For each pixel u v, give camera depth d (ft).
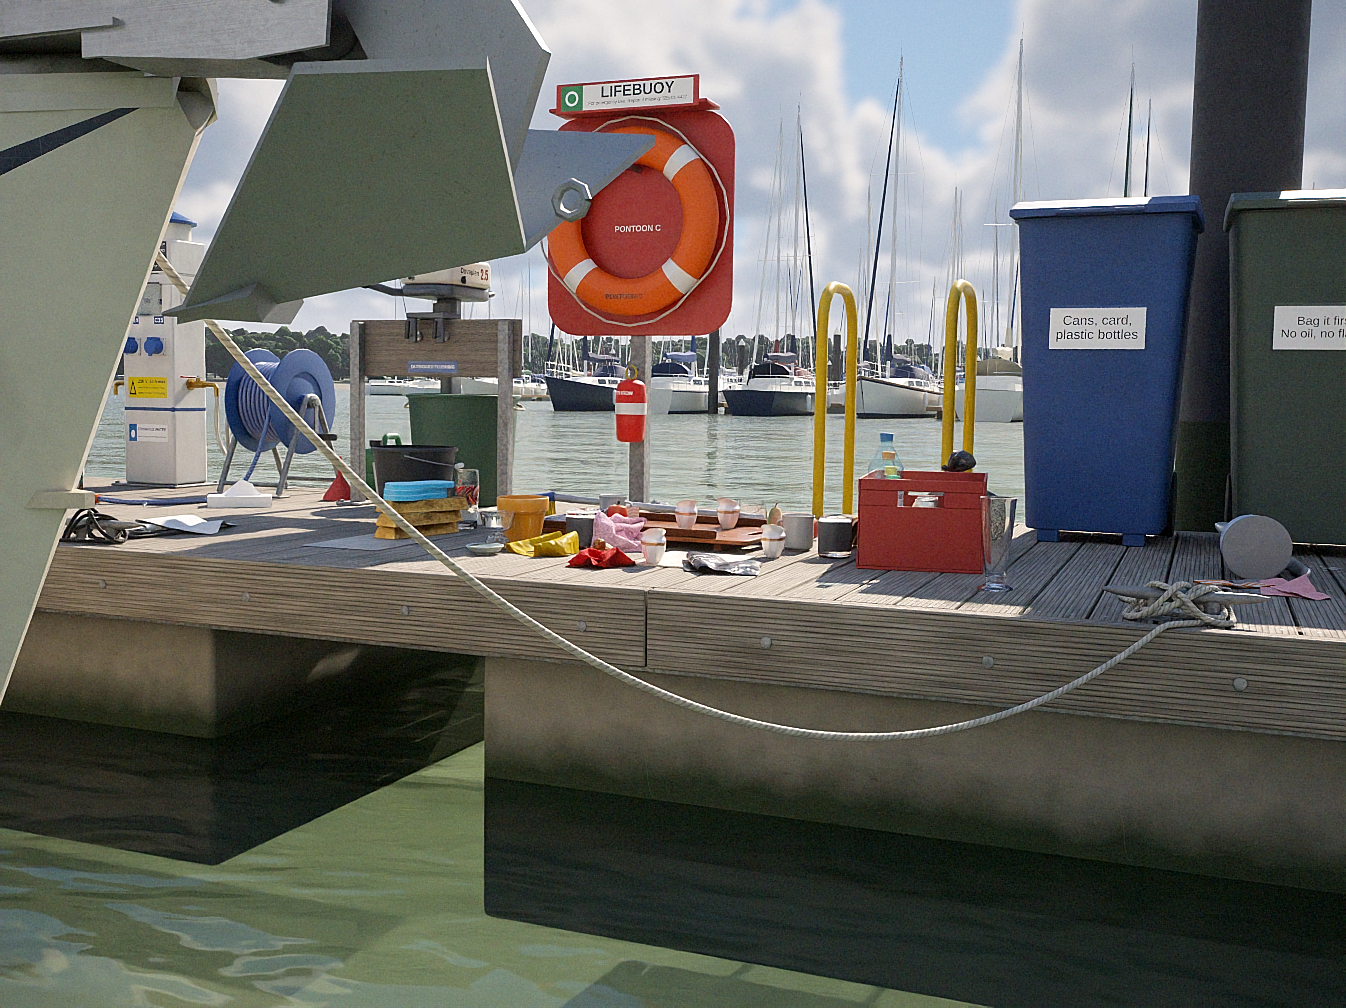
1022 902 9.028
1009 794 9.006
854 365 15.595
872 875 9.404
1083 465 12.691
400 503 12.297
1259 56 13.781
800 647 8.994
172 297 17.745
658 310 15.730
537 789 10.353
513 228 3.142
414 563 10.623
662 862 10.002
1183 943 8.661
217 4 3.350
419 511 12.413
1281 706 7.915
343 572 10.320
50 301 3.871
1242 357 12.059
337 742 13.179
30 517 4.094
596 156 3.484
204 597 10.840
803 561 11.139
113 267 3.894
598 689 10.093
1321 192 11.759
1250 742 8.422
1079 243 12.460
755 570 10.315
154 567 11.010
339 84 2.928
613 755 10.088
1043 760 8.906
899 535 10.600
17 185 3.743
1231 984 8.571
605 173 3.416
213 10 3.356
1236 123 13.912
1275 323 11.866
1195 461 14.395
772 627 9.057
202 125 3.864
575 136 3.573
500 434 15.056
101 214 3.824
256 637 11.973
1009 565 11.202
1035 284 12.665
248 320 3.470
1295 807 8.353
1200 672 8.068
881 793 9.336
